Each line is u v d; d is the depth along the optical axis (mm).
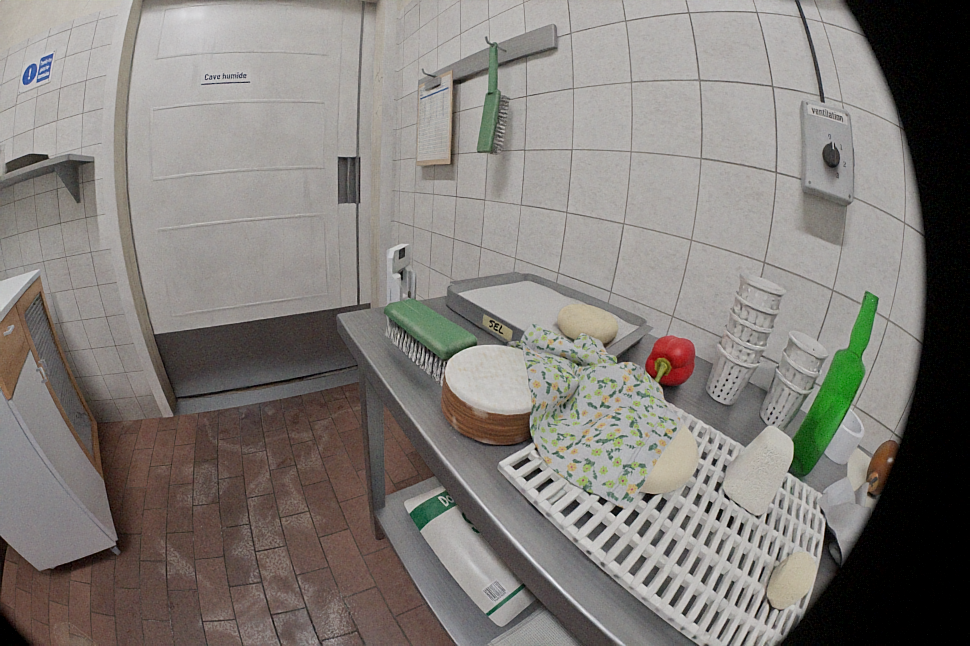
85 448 639
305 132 1299
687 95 333
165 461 948
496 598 409
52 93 546
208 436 1153
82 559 352
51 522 285
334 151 1391
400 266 538
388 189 1426
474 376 304
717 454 178
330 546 762
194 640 311
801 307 203
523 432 265
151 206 1064
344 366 1781
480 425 269
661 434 191
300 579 627
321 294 1582
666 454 171
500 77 741
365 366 436
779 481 83
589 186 581
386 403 375
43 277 747
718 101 283
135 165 972
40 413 406
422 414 319
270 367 1563
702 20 238
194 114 1036
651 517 147
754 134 241
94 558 390
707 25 234
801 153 166
